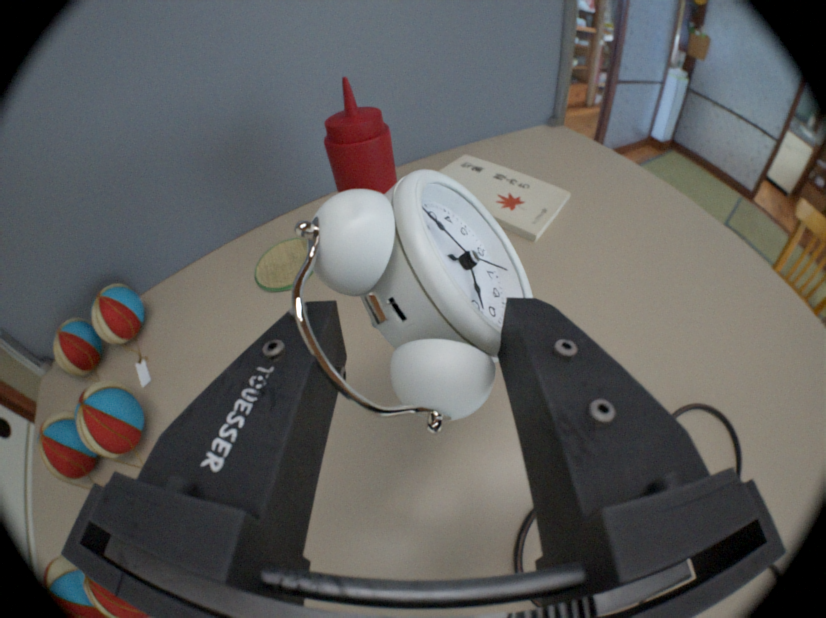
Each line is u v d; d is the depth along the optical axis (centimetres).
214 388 6.9
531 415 7.3
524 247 35.7
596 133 184.1
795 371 19.8
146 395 28.0
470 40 37.9
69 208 24.0
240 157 35.4
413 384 9.5
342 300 33.4
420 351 9.6
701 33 126.7
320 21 27.5
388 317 10.0
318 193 45.9
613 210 39.1
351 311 32.4
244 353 8.1
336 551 18.9
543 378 6.9
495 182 42.5
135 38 17.3
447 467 22.4
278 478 5.2
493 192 40.9
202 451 5.4
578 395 6.4
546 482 5.9
